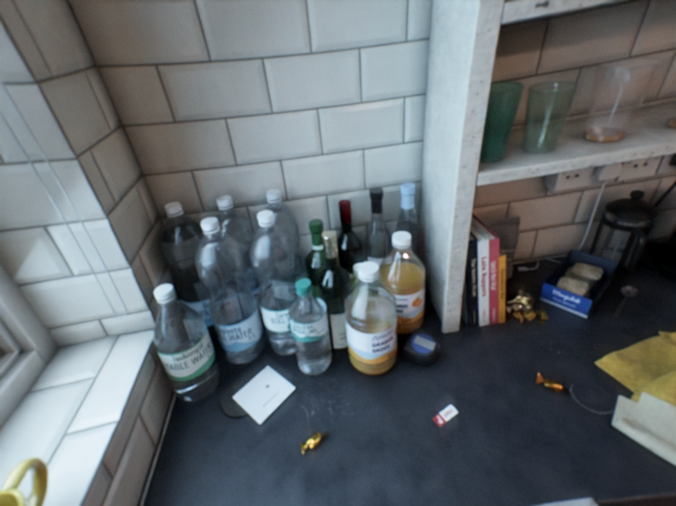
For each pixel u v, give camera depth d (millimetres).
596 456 663
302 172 866
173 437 743
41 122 564
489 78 616
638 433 677
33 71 544
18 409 650
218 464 691
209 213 881
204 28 708
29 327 693
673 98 940
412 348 822
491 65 607
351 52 763
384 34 757
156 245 823
